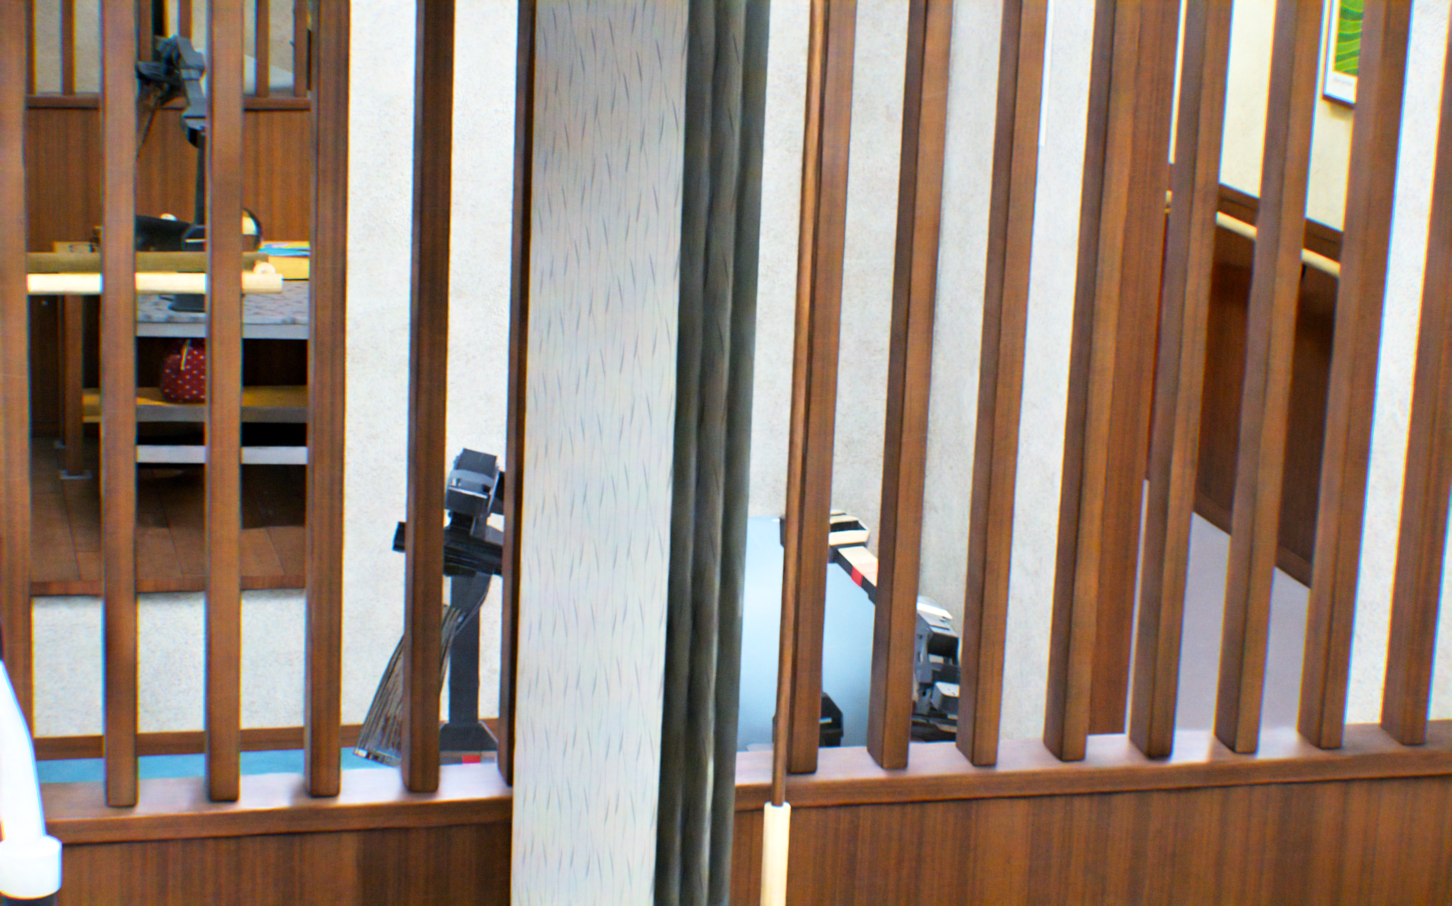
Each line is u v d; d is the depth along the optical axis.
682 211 2.509
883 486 3.381
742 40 2.488
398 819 3.252
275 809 3.217
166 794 3.239
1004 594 3.395
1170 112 5.425
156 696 6.070
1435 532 3.512
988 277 3.350
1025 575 5.822
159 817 3.185
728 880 2.665
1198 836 3.514
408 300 6.007
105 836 3.176
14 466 3.085
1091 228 3.339
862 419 6.305
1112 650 5.650
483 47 5.924
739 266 2.593
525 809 3.195
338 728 3.237
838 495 6.332
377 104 5.899
